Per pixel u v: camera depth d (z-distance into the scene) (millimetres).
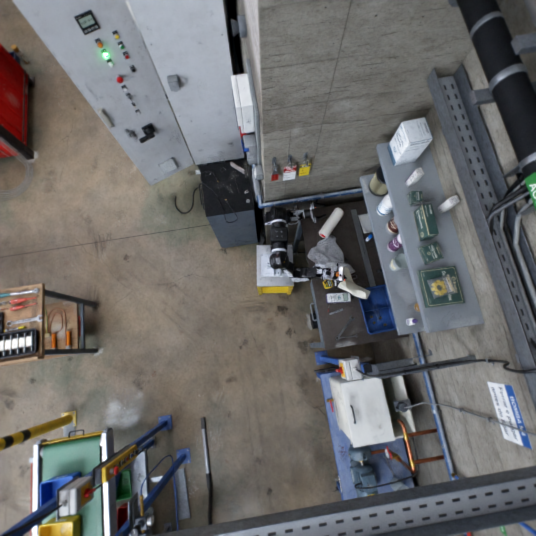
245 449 2772
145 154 2725
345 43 1106
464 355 1562
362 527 888
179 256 3179
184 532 878
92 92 2014
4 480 2734
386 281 1747
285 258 1920
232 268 3146
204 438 2764
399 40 1129
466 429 1643
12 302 2244
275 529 889
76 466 2031
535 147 808
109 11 1683
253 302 3066
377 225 1814
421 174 1420
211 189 2398
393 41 1129
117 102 2165
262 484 2709
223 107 2503
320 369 2899
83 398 2880
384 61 1208
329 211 2309
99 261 3175
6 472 2748
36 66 3730
